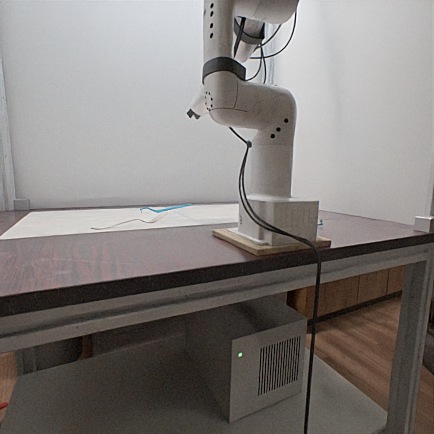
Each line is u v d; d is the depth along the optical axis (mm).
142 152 1082
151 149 1095
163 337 1405
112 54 985
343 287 1707
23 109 897
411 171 742
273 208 450
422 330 713
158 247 484
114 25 975
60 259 408
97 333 1205
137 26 1008
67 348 1316
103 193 1041
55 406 832
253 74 1244
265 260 433
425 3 696
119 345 1238
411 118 736
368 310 1926
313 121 1048
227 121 469
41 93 911
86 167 1003
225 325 813
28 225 654
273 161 490
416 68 719
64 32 915
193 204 1155
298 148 1129
